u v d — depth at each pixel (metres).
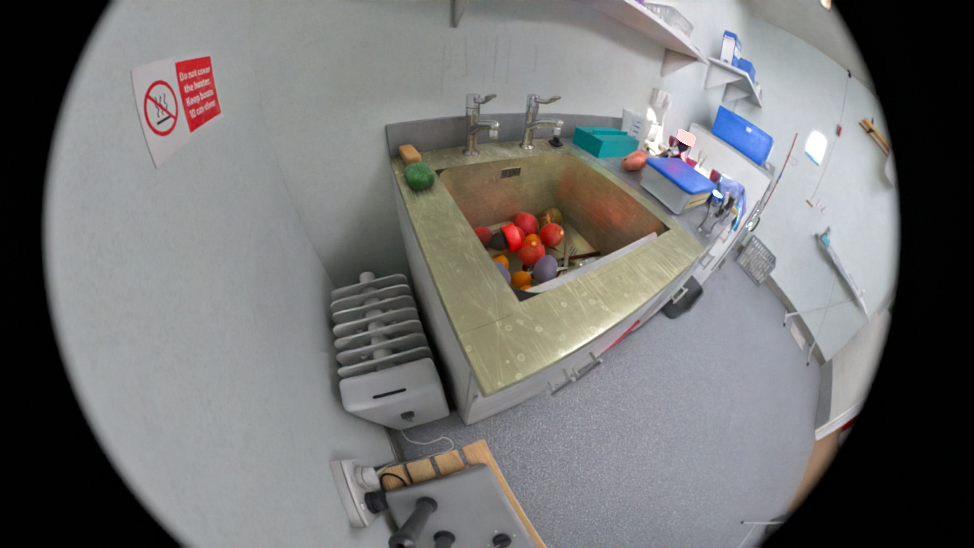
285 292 0.422
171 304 0.114
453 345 0.340
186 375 0.100
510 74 0.604
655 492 0.463
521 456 0.734
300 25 0.325
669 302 1.185
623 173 0.633
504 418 0.871
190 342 0.125
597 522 0.429
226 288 0.226
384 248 0.827
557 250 0.708
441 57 0.512
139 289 0.072
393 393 0.437
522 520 0.320
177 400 0.072
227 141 0.264
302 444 0.238
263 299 0.324
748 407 0.591
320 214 0.646
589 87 0.718
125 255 0.060
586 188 0.676
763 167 0.752
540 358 0.255
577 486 0.595
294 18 0.307
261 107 0.395
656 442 0.672
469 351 0.261
